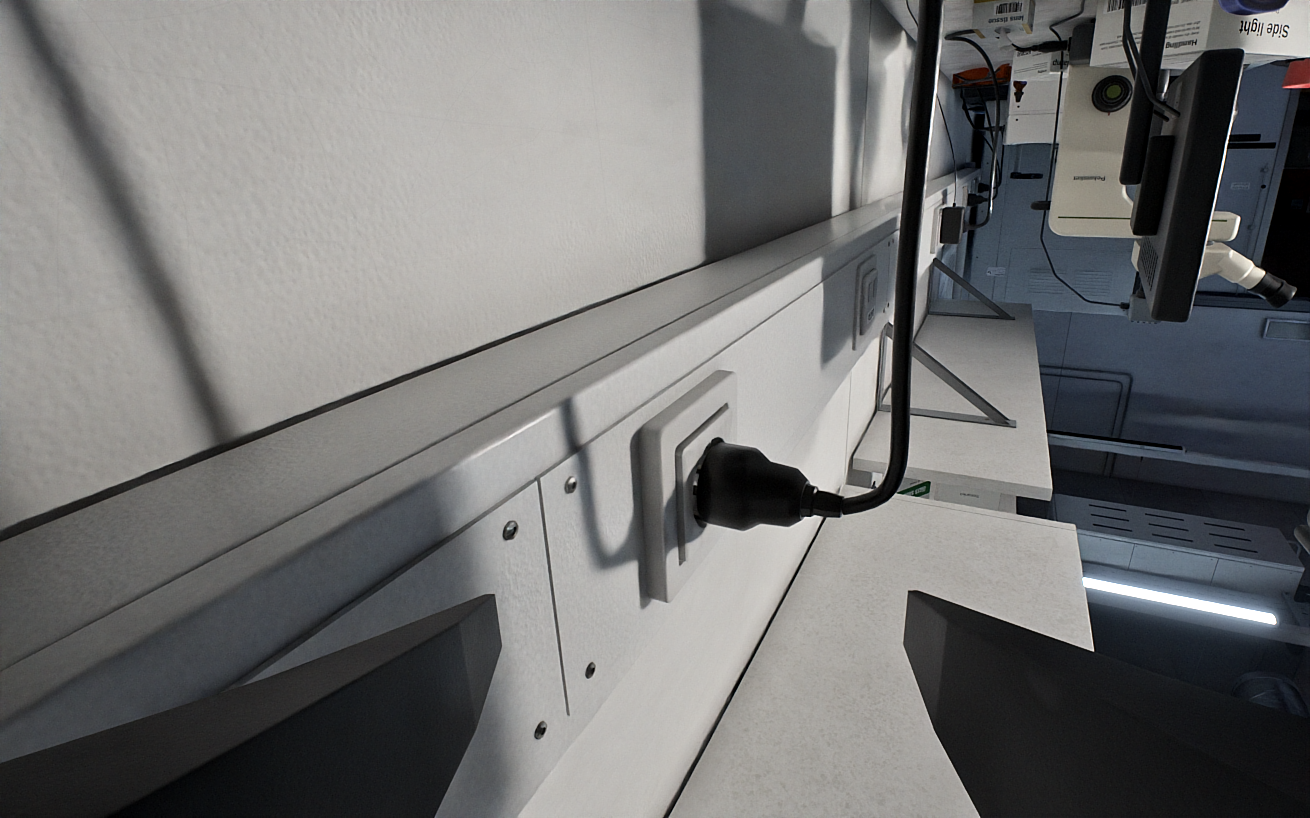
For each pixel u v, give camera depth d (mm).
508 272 279
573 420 206
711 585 560
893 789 537
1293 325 4779
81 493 151
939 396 1347
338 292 207
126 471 159
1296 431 5016
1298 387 4920
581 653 225
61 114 138
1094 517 3815
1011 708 70
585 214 324
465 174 249
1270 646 3693
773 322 374
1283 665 3546
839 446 1006
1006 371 1480
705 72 425
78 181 142
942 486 1161
